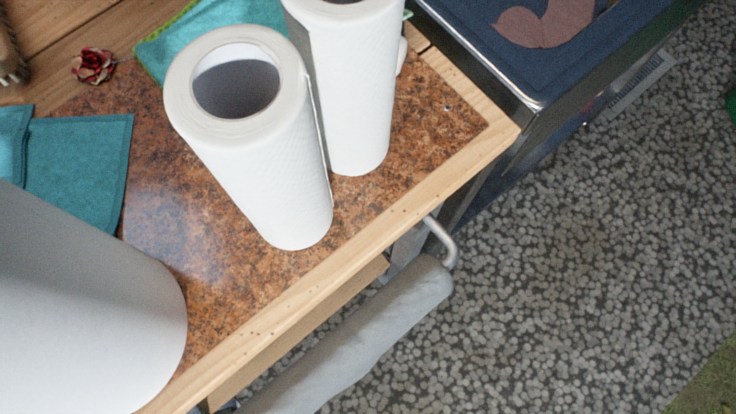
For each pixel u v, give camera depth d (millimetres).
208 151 215
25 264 198
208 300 388
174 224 408
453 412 1156
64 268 226
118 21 475
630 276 1258
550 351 1200
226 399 964
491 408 1159
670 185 1338
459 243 1286
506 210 1315
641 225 1302
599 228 1299
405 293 431
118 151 425
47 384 222
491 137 435
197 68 224
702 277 1256
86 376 252
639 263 1269
